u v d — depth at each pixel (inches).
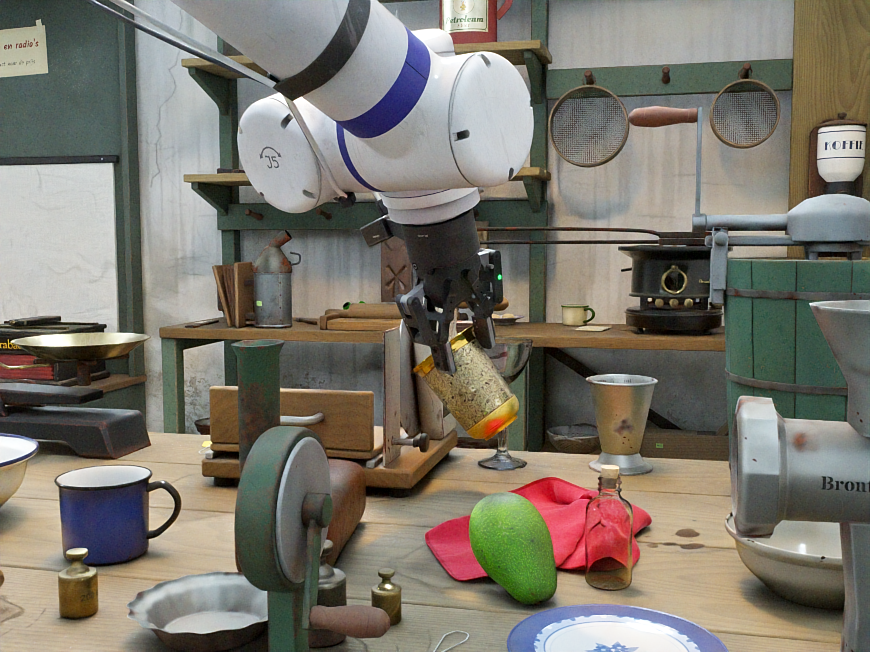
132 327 117.24
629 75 100.14
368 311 101.29
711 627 27.99
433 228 36.54
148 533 34.65
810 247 40.40
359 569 33.01
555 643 26.15
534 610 29.31
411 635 27.47
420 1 108.36
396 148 27.77
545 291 105.82
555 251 107.11
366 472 42.11
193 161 116.79
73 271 120.16
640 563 33.56
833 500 20.03
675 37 102.07
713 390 104.27
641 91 99.98
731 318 40.70
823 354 37.19
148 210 118.83
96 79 117.61
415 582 31.74
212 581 29.58
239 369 23.77
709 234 91.06
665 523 38.29
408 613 29.10
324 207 109.51
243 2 22.74
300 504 23.19
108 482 35.96
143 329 119.46
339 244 113.19
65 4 117.75
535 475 46.18
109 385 111.84
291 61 24.45
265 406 23.87
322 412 42.58
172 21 115.87
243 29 23.43
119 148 117.66
